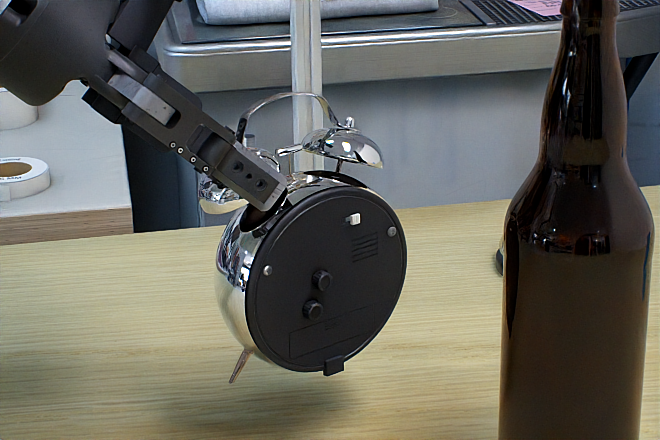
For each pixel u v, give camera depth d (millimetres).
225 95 1321
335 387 905
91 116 1406
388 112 1355
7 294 1044
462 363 932
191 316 1004
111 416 876
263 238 756
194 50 1265
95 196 1203
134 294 1040
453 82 1355
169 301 1028
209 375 923
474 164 1390
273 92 1328
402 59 1301
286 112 1337
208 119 699
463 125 1373
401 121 1360
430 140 1373
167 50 1273
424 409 877
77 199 1197
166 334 979
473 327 980
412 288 1041
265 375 922
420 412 874
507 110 1375
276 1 1308
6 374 929
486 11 1368
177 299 1031
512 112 1377
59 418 875
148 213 1852
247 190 738
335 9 1325
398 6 1338
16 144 1331
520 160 1397
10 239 1176
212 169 712
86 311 1015
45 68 692
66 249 1119
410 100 1354
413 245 1114
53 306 1024
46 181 1220
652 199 1195
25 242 1179
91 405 890
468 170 1391
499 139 1385
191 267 1083
